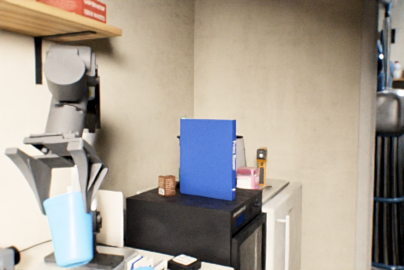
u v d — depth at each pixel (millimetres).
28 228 1083
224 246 985
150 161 1661
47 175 595
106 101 1379
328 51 1727
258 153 1607
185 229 1032
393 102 2205
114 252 1004
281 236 1389
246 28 1888
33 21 892
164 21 1733
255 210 1177
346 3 1684
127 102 1495
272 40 1835
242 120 1922
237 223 1023
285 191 1557
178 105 1880
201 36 1997
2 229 1007
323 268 1785
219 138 1096
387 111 2223
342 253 1745
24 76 1055
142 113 1593
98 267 901
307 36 1763
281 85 1827
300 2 1769
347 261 1737
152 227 1079
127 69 1488
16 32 1020
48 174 598
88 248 548
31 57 1074
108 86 1386
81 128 582
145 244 1092
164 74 1747
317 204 1782
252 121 1899
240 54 1909
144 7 1582
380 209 2316
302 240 1821
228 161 1083
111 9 1388
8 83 1010
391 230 2275
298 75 1790
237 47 1914
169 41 1780
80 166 537
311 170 1786
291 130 1817
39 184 568
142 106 1591
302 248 1823
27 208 1078
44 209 575
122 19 1449
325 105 1744
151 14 1633
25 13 818
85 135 855
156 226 1073
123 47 1461
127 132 1501
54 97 558
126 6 1470
